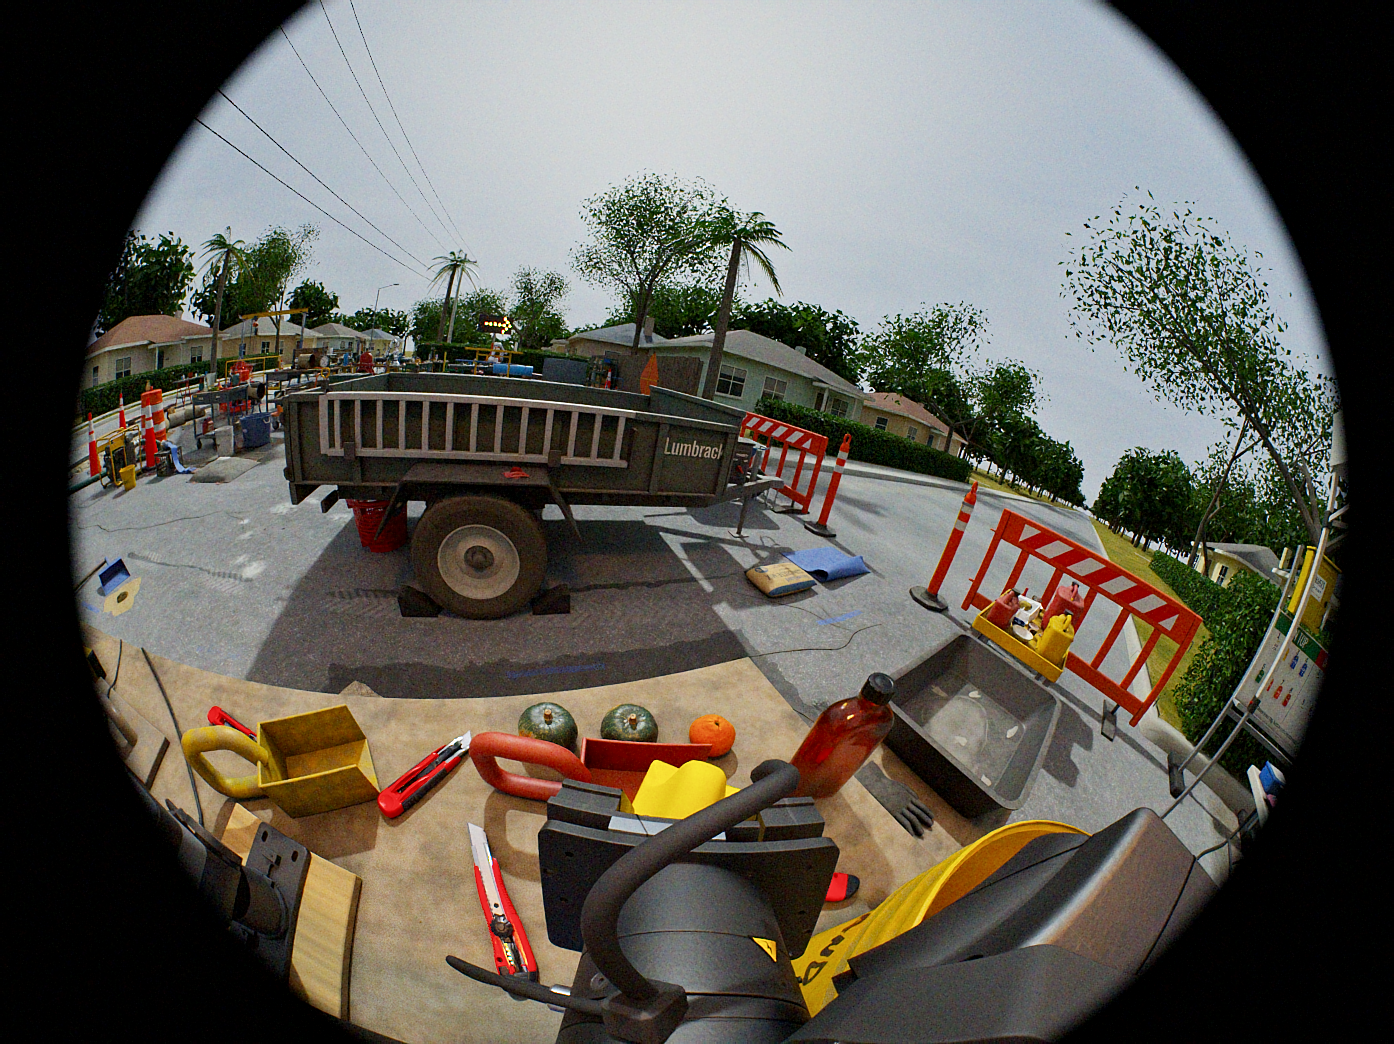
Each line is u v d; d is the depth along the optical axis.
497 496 1.356
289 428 0.860
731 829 0.094
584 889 0.070
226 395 1.561
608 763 0.336
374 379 1.789
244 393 1.945
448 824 0.206
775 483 3.323
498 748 0.239
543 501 1.894
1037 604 1.610
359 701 0.278
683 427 1.900
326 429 0.950
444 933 0.094
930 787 0.634
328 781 0.139
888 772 0.693
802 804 0.114
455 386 2.393
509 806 0.258
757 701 0.506
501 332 12.539
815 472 3.971
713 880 0.070
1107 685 1.264
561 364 9.092
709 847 0.082
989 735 0.788
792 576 2.476
